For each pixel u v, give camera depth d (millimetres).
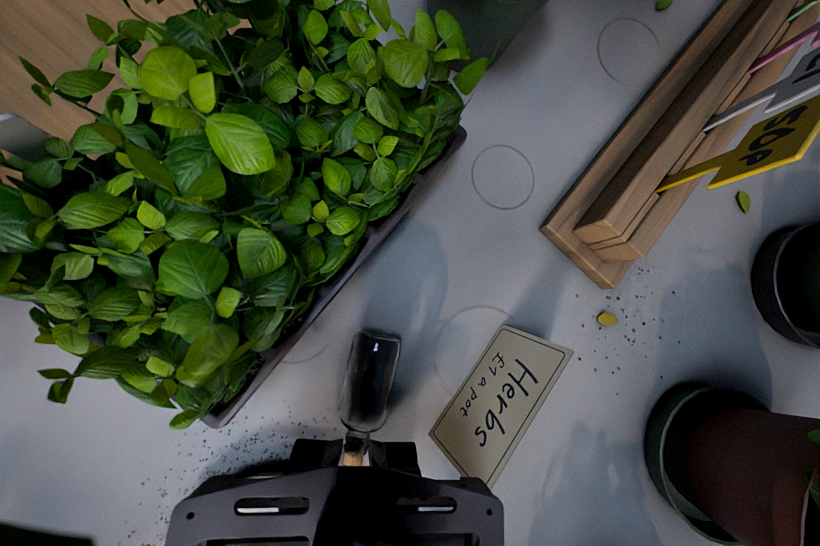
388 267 274
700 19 351
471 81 161
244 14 178
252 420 246
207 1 159
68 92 147
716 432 256
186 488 236
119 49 161
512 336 265
